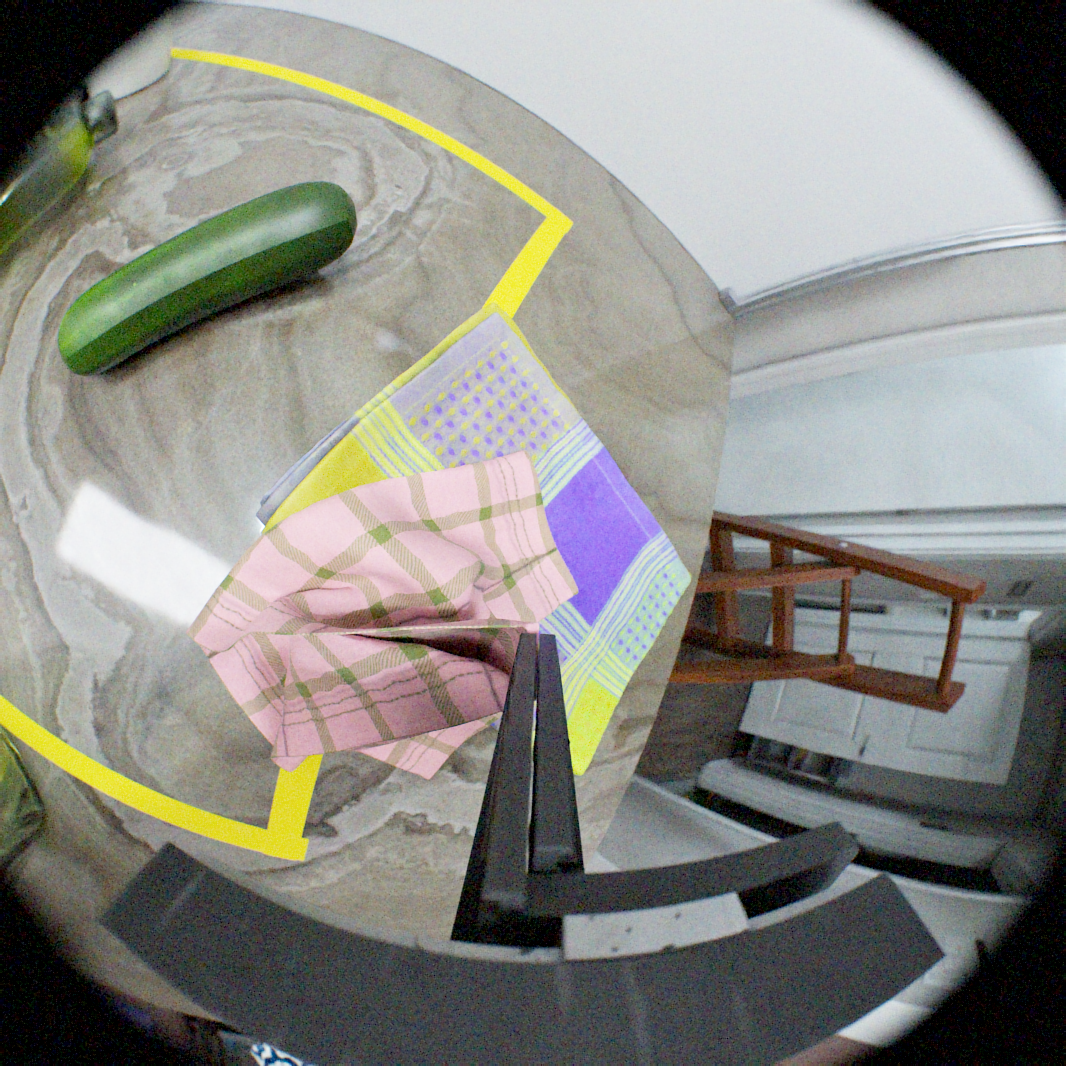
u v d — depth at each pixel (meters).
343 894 0.140
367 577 0.144
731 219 0.276
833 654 0.743
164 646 0.112
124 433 0.101
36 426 0.067
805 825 1.251
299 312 0.146
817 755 1.927
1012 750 0.537
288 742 0.124
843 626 0.678
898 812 1.024
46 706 0.063
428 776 0.176
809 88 0.093
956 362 0.655
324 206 0.101
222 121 0.088
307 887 0.130
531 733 0.061
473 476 0.172
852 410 1.052
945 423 0.703
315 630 0.099
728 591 1.120
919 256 0.164
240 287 0.107
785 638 0.878
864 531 0.941
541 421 0.204
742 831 0.965
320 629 0.101
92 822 0.063
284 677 0.142
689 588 0.302
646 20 0.093
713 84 0.138
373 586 0.145
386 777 0.166
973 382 0.594
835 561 0.680
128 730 0.093
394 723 0.118
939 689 0.416
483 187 0.200
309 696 0.128
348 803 0.153
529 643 0.101
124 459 0.102
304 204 0.096
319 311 0.151
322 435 0.156
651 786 1.376
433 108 0.172
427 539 0.143
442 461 0.172
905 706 1.300
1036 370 0.333
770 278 0.321
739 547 1.371
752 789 1.620
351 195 0.152
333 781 0.150
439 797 0.181
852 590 1.269
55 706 0.068
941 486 0.700
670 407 0.293
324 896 0.134
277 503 0.128
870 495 0.931
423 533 0.147
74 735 0.072
